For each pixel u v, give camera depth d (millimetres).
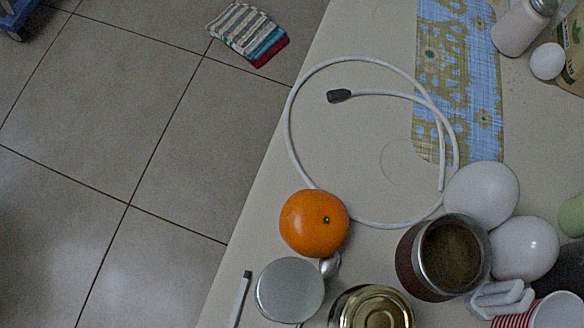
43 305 1091
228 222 1223
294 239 421
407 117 521
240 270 445
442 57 554
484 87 545
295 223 418
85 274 1134
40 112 1279
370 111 519
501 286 385
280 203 472
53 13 1407
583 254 379
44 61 1340
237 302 427
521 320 380
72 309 1098
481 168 414
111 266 1150
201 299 1146
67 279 1124
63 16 1405
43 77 1320
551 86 562
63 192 1204
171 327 1113
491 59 562
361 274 454
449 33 569
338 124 509
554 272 419
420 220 474
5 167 1209
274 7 1481
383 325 356
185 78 1360
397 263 419
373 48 550
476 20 583
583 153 531
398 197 486
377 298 364
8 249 1130
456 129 520
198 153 1282
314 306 332
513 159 516
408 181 494
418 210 483
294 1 1498
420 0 584
